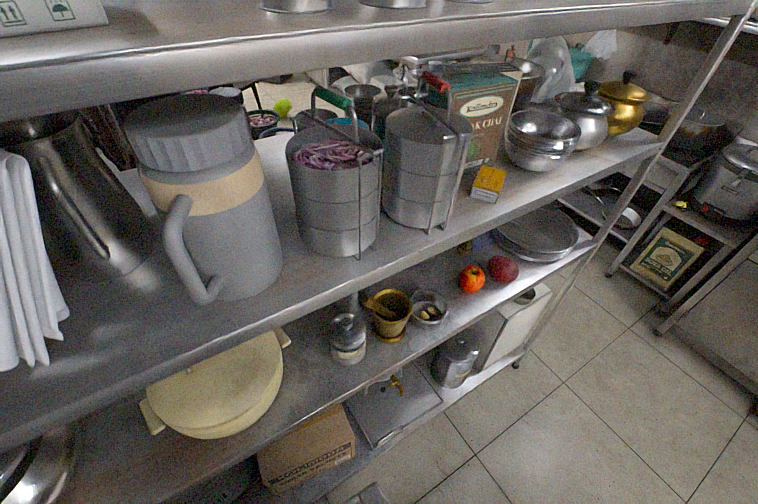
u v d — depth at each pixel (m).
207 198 0.341
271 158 0.717
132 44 0.214
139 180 0.643
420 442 1.459
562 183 0.695
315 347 0.809
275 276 0.474
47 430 0.355
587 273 2.212
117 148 1.705
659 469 1.411
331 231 0.471
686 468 1.416
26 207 0.318
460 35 0.333
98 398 0.367
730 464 1.430
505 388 1.644
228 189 0.347
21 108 0.197
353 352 0.736
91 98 0.212
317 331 0.840
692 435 1.513
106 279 0.464
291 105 3.919
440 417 1.536
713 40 1.674
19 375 0.369
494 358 1.477
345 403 1.396
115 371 0.378
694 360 1.786
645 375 1.716
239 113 0.340
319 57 0.274
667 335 1.893
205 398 0.597
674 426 1.540
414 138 0.462
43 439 0.549
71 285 0.461
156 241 0.528
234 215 0.368
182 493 0.610
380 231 0.566
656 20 0.501
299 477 1.132
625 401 1.617
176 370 0.406
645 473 1.400
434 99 0.597
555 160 0.674
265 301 0.456
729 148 1.580
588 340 1.852
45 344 0.397
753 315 1.478
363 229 0.487
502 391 1.633
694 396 1.645
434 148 0.462
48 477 0.528
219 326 0.426
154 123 0.318
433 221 0.556
